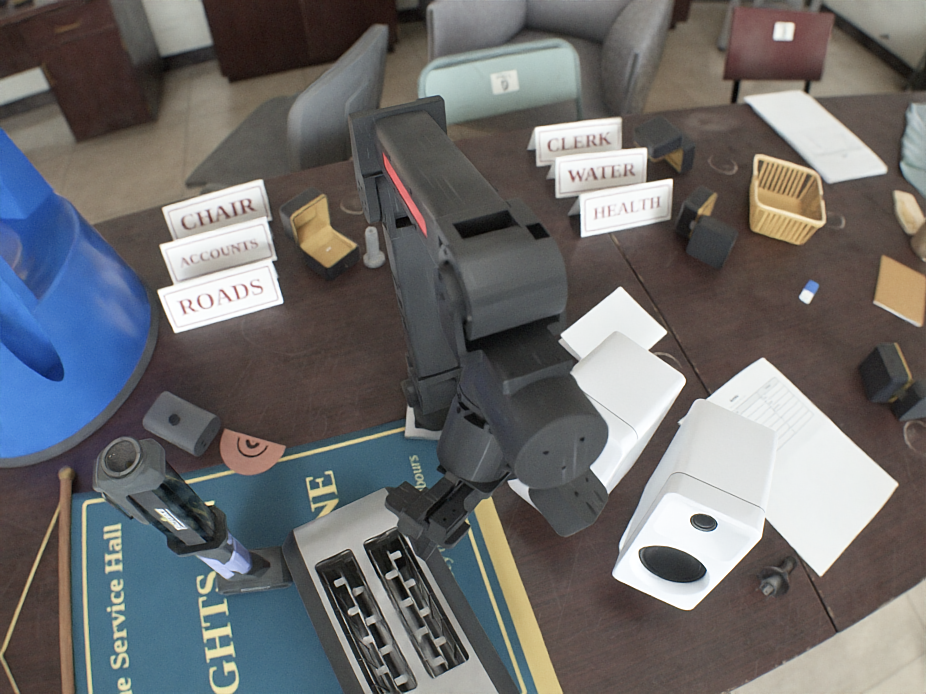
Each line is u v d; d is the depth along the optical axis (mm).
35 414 720
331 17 2617
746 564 706
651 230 1067
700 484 520
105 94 2273
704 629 658
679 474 528
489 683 473
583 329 906
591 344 896
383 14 2688
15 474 751
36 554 684
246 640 642
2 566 668
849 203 1145
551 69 1456
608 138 1174
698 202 1007
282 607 669
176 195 2248
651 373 615
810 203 1064
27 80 2593
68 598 640
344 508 580
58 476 755
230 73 2668
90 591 655
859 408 845
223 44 2537
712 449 553
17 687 577
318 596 513
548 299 346
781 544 720
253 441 803
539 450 332
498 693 469
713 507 501
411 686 590
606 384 592
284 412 832
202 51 2866
